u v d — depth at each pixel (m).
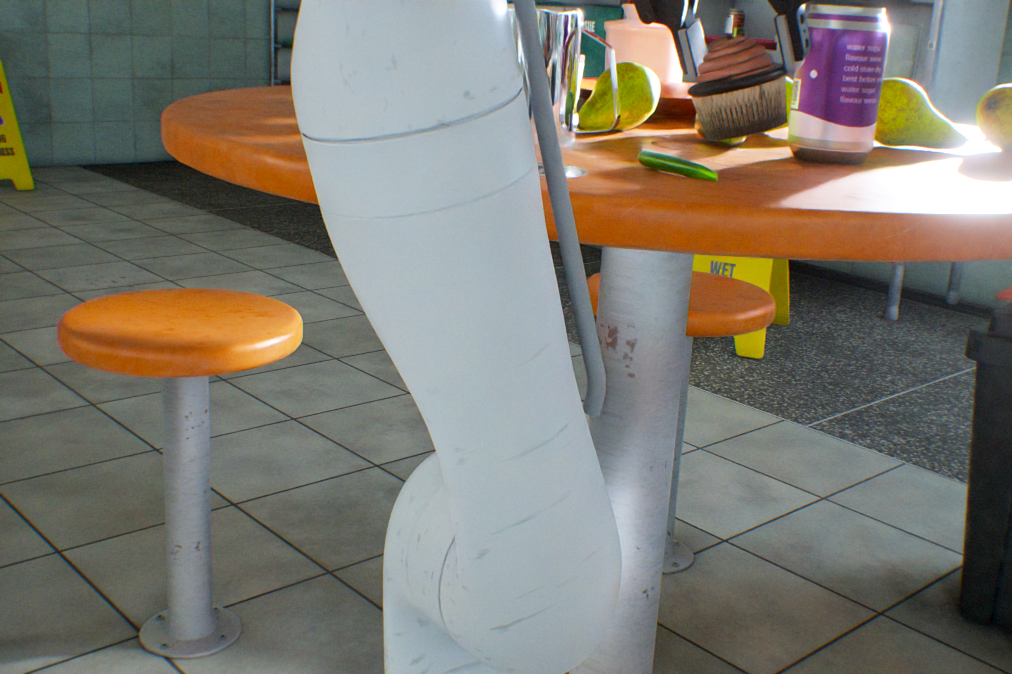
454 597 0.510
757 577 1.826
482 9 0.419
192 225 4.205
